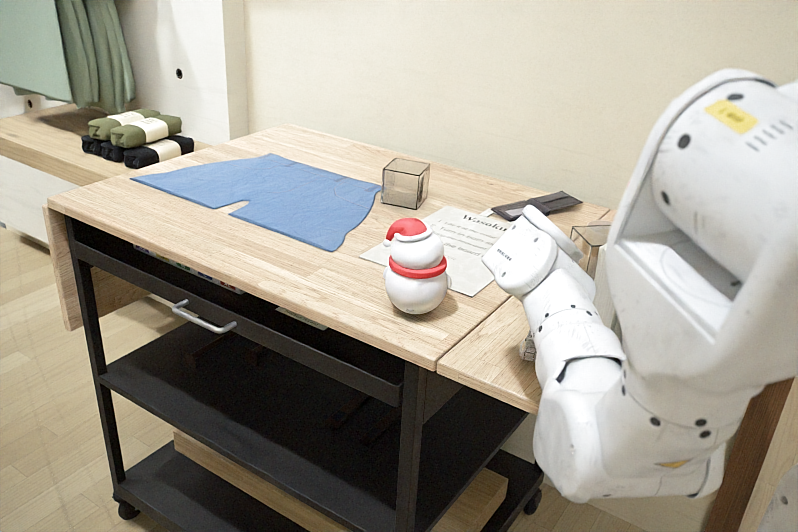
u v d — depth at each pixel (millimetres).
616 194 1633
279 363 1706
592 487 567
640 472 553
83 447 2087
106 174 1944
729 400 458
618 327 1003
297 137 1877
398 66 1833
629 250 478
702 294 437
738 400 462
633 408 501
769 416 1605
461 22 1693
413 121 1867
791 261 365
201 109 2180
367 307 1133
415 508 1209
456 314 1128
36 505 1884
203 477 1811
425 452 1461
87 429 2156
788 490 586
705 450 503
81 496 1921
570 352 704
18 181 2956
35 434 2123
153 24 2165
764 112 408
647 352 468
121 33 2158
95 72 2128
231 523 1685
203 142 2229
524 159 1730
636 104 1536
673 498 1837
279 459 1421
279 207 1451
